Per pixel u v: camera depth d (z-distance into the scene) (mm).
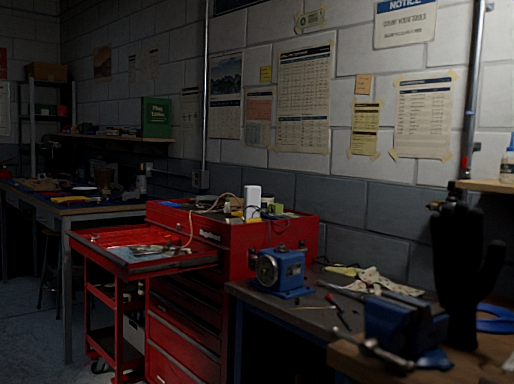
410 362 807
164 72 2980
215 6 2501
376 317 899
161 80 3016
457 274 1026
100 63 3811
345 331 1215
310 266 1822
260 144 2263
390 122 1685
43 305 3545
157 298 2094
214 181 2594
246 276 1718
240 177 2406
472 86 1393
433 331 948
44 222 2906
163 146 2975
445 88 1515
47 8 4500
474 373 916
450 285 1039
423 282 1613
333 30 1876
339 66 1858
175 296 1993
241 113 2374
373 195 1760
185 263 1593
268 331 1824
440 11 1518
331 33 1883
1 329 3097
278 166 2170
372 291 1517
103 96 3802
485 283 982
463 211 1019
